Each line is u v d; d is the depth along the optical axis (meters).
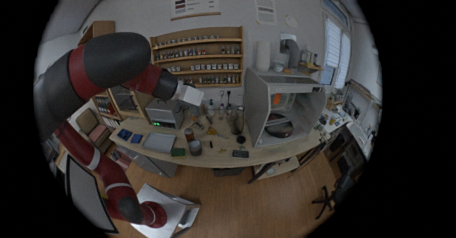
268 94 0.443
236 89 0.959
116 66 0.086
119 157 1.097
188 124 0.868
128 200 0.119
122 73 0.098
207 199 0.739
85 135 0.749
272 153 0.514
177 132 0.783
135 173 0.944
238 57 0.810
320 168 0.544
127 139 0.659
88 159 0.116
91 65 0.057
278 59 0.769
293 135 0.578
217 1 0.597
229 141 0.675
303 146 0.464
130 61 0.102
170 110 0.697
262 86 0.513
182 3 0.619
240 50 0.766
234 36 0.730
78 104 0.052
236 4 0.596
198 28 0.724
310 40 0.592
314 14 0.420
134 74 0.120
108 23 0.572
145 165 0.816
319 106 0.440
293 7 0.481
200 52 0.781
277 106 0.828
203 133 0.767
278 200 0.504
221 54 0.746
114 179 0.160
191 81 0.905
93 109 1.313
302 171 0.709
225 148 0.624
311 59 0.617
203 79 0.891
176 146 0.654
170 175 0.946
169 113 0.709
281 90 0.450
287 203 0.400
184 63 0.878
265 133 0.673
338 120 0.526
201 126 0.805
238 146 0.625
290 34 0.627
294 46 0.571
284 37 0.656
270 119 0.767
